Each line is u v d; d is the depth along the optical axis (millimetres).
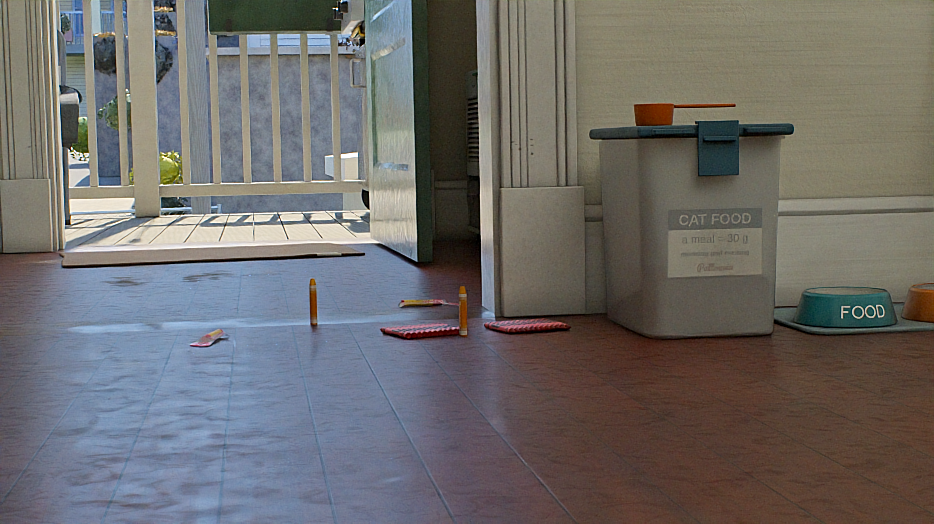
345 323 2187
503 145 2200
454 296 2548
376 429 1358
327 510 1058
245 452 1267
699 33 2251
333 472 1182
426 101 3155
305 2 5777
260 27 5758
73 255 3671
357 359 1811
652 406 1448
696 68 2254
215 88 5958
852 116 2299
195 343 1971
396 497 1093
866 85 2298
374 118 3909
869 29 2292
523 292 2213
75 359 1862
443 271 3063
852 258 2301
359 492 1111
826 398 1473
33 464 1235
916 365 1674
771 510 1032
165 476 1179
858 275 2305
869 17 2290
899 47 2302
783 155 2286
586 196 2243
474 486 1123
